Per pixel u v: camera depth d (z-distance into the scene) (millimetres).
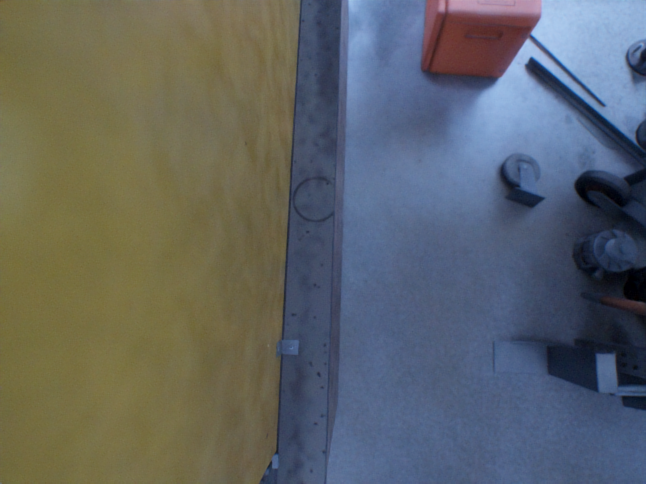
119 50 183
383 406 1182
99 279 173
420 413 1169
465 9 1047
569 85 1299
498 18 1047
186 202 263
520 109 1299
